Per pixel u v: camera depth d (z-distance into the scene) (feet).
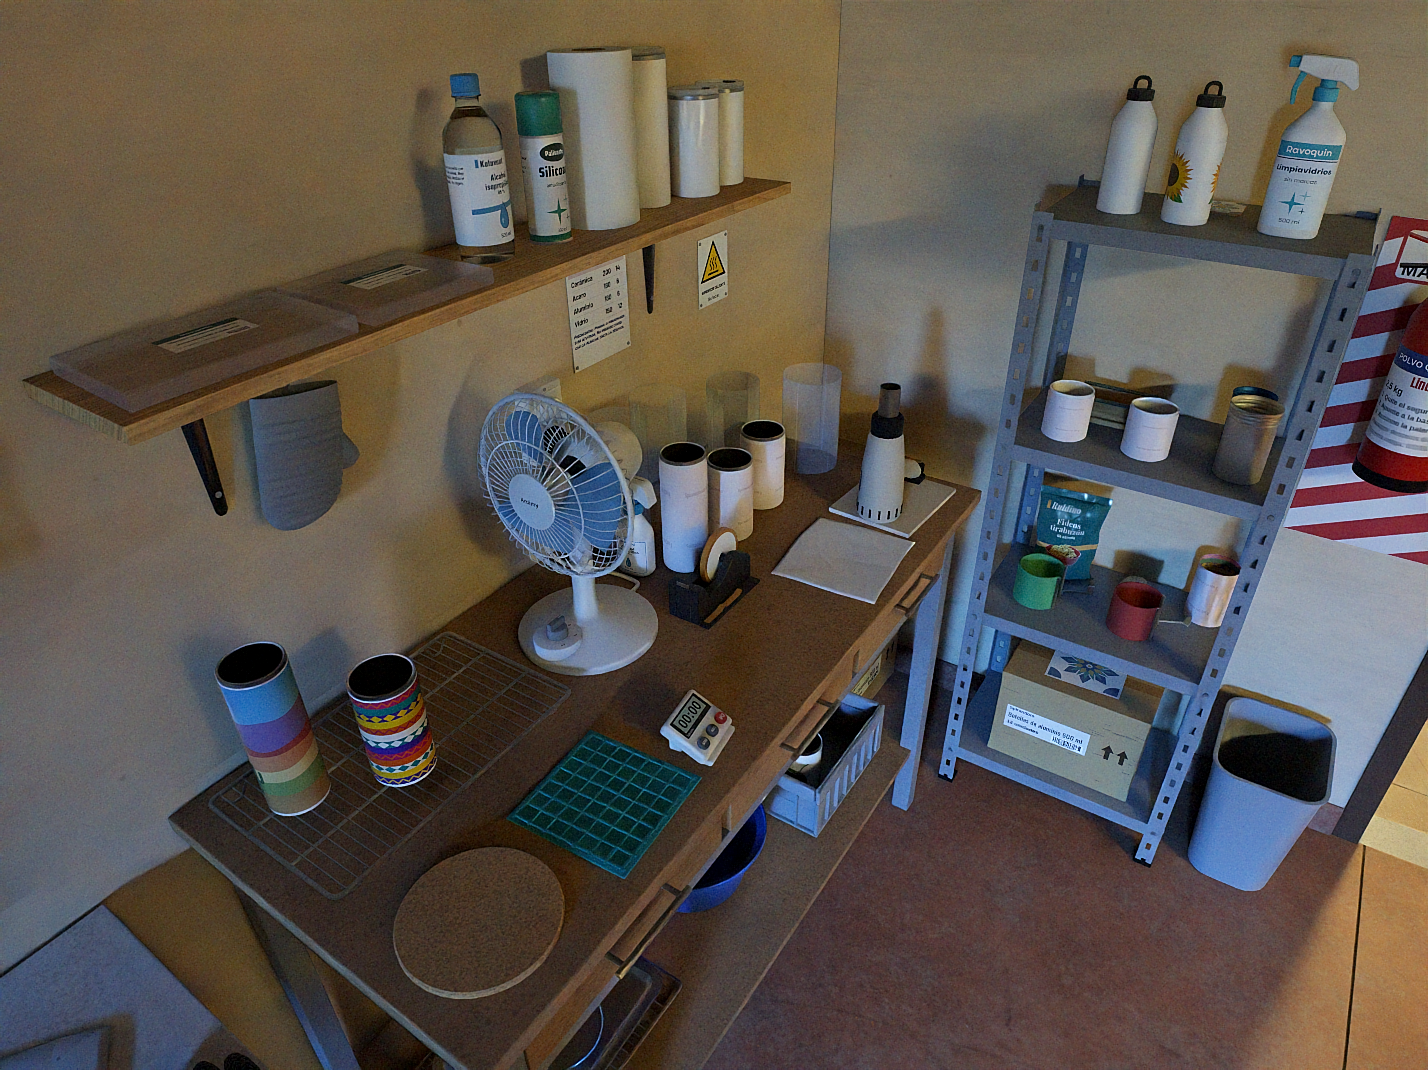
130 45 2.672
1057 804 7.013
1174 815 6.884
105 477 2.992
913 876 6.491
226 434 3.314
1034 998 5.681
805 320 6.917
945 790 7.166
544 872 3.258
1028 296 6.209
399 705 3.366
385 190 3.573
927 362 6.869
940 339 6.725
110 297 2.842
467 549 4.566
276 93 3.092
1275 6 4.725
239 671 3.283
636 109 4.139
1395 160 4.729
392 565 4.179
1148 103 4.720
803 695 4.076
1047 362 6.243
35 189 2.580
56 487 2.870
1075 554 6.498
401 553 4.205
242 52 2.955
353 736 3.905
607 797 3.582
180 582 3.328
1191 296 5.623
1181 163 4.641
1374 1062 5.234
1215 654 5.481
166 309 3.001
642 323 5.232
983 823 6.878
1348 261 4.207
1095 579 6.638
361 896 3.217
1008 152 5.857
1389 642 5.852
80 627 3.062
